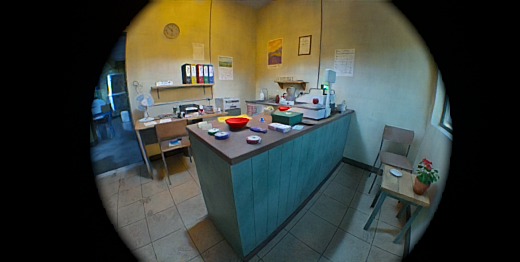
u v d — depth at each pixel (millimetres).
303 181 1164
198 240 954
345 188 1611
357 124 1934
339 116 1375
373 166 1736
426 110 1245
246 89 3096
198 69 1998
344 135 1893
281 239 1023
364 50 1599
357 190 1563
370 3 1298
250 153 569
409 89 1344
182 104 2196
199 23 1963
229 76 2693
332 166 1813
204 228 1071
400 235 809
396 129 1467
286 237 1040
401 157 1426
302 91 2399
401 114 1486
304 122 1022
